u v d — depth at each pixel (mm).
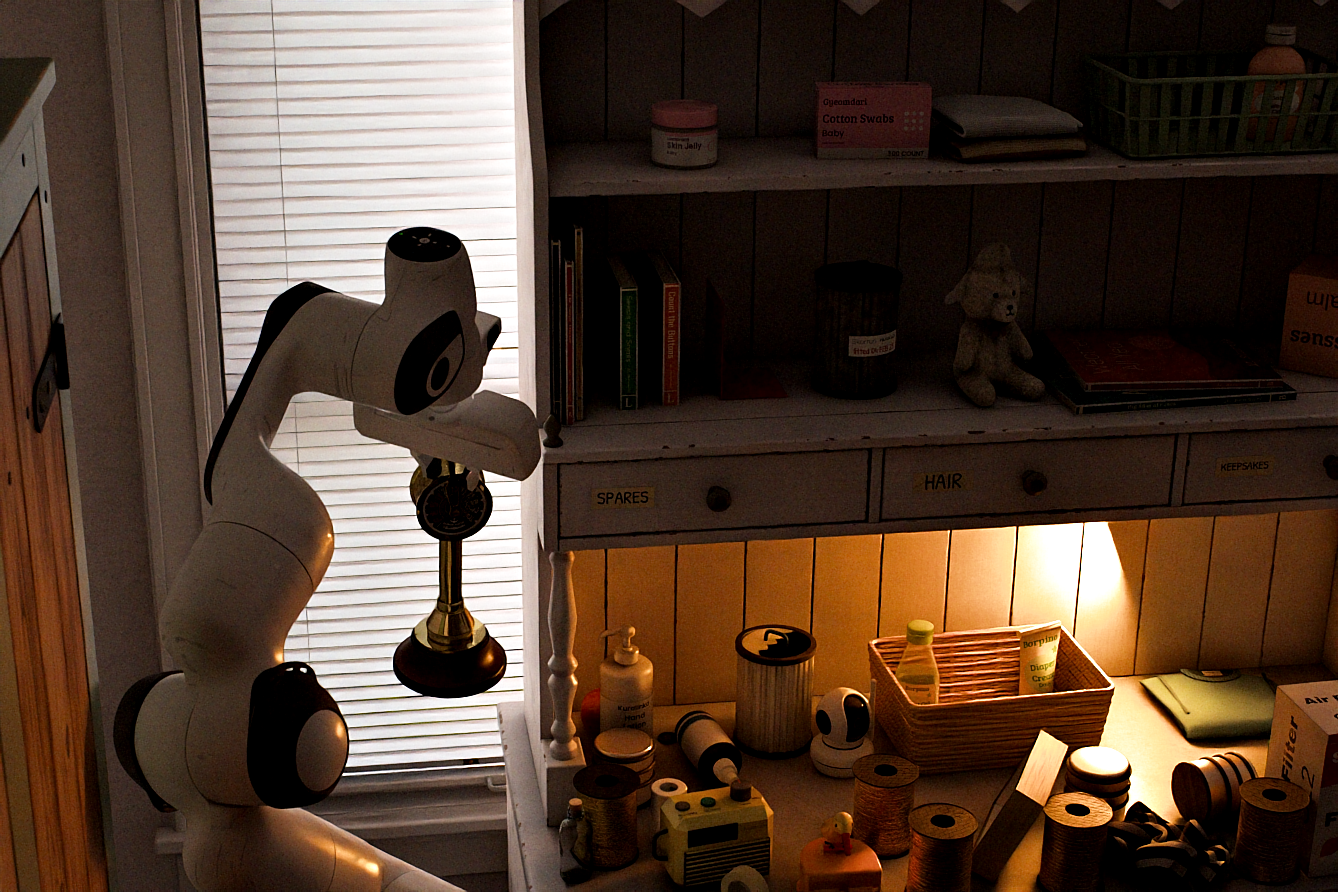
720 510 2430
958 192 2670
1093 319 2762
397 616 2915
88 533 2793
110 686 2878
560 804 2570
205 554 1750
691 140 2420
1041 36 2612
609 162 2468
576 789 2473
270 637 1749
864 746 2701
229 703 1724
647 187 2392
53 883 1369
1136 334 2729
